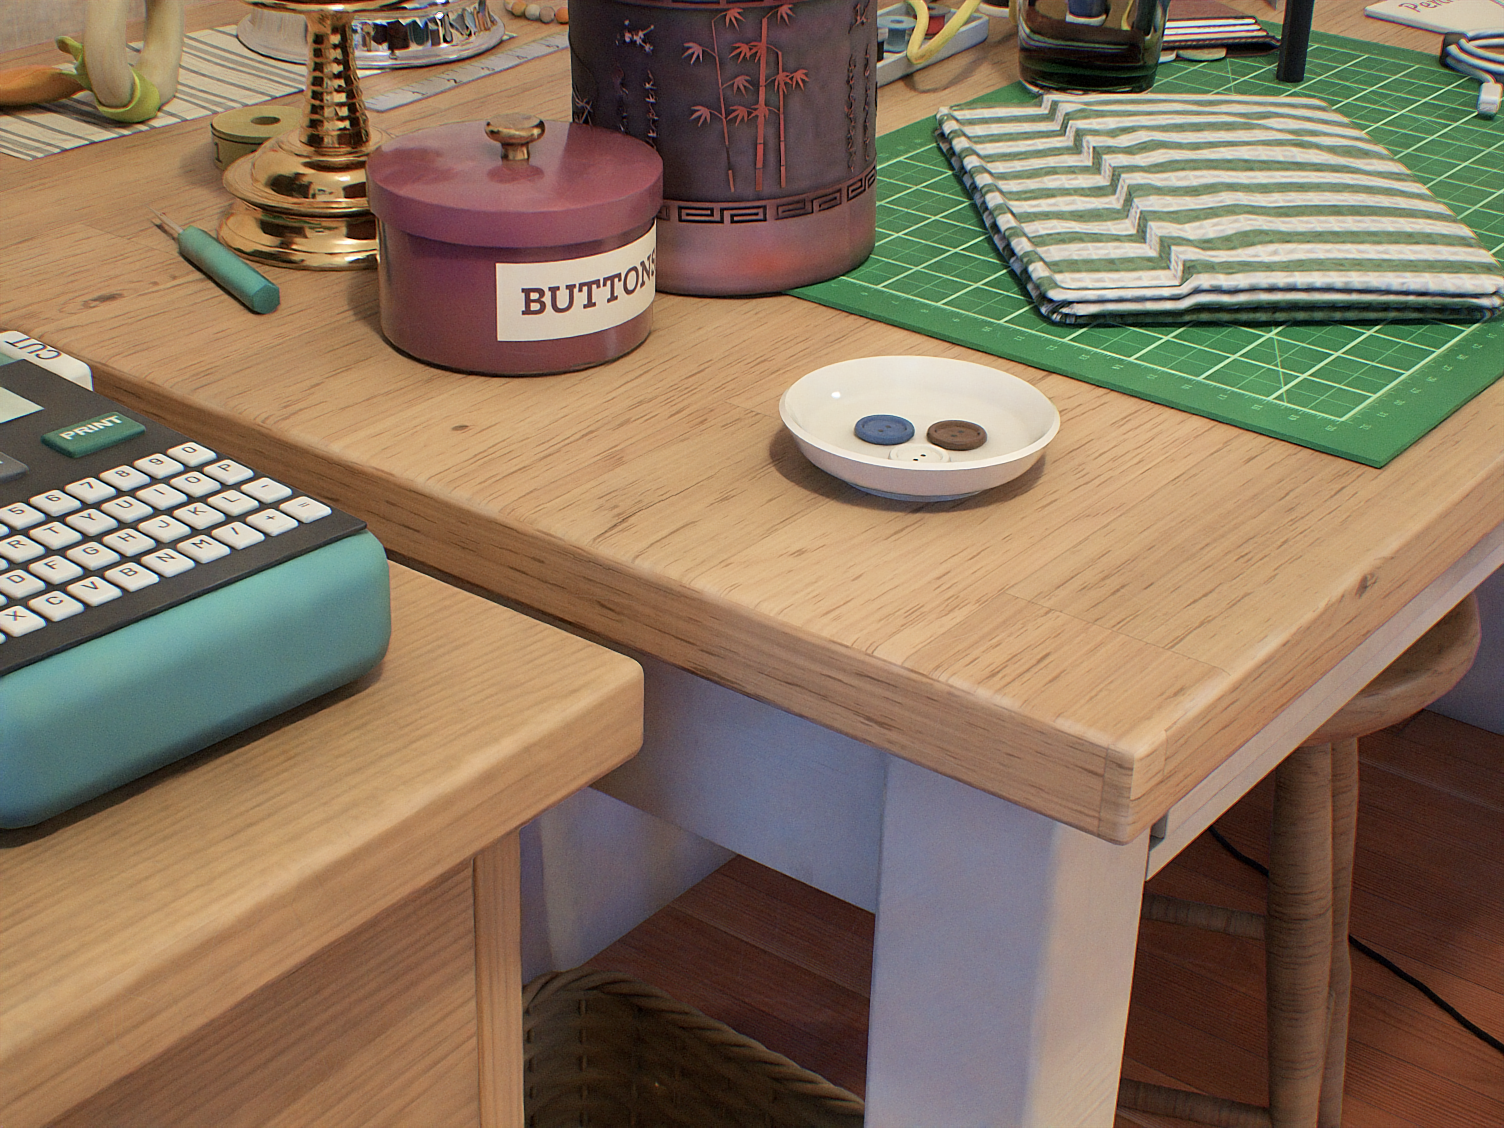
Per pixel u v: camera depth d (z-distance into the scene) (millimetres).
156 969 511
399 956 611
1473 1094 1676
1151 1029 1729
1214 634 674
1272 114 1023
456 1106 650
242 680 567
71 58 1129
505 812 593
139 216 945
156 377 810
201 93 1085
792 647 677
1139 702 641
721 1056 1447
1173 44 1166
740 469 759
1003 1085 743
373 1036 613
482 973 649
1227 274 864
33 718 526
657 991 1472
